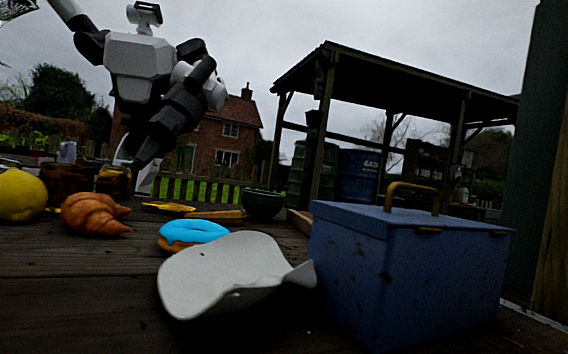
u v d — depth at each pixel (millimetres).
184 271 239
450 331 217
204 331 179
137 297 209
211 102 581
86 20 959
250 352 165
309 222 512
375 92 3337
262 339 179
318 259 242
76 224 326
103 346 152
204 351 160
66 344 150
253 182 3292
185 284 222
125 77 939
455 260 210
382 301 176
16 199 332
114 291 213
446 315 212
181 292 210
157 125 438
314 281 228
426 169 3725
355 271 198
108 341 157
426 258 192
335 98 3588
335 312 213
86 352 146
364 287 189
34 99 20135
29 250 268
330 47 2148
